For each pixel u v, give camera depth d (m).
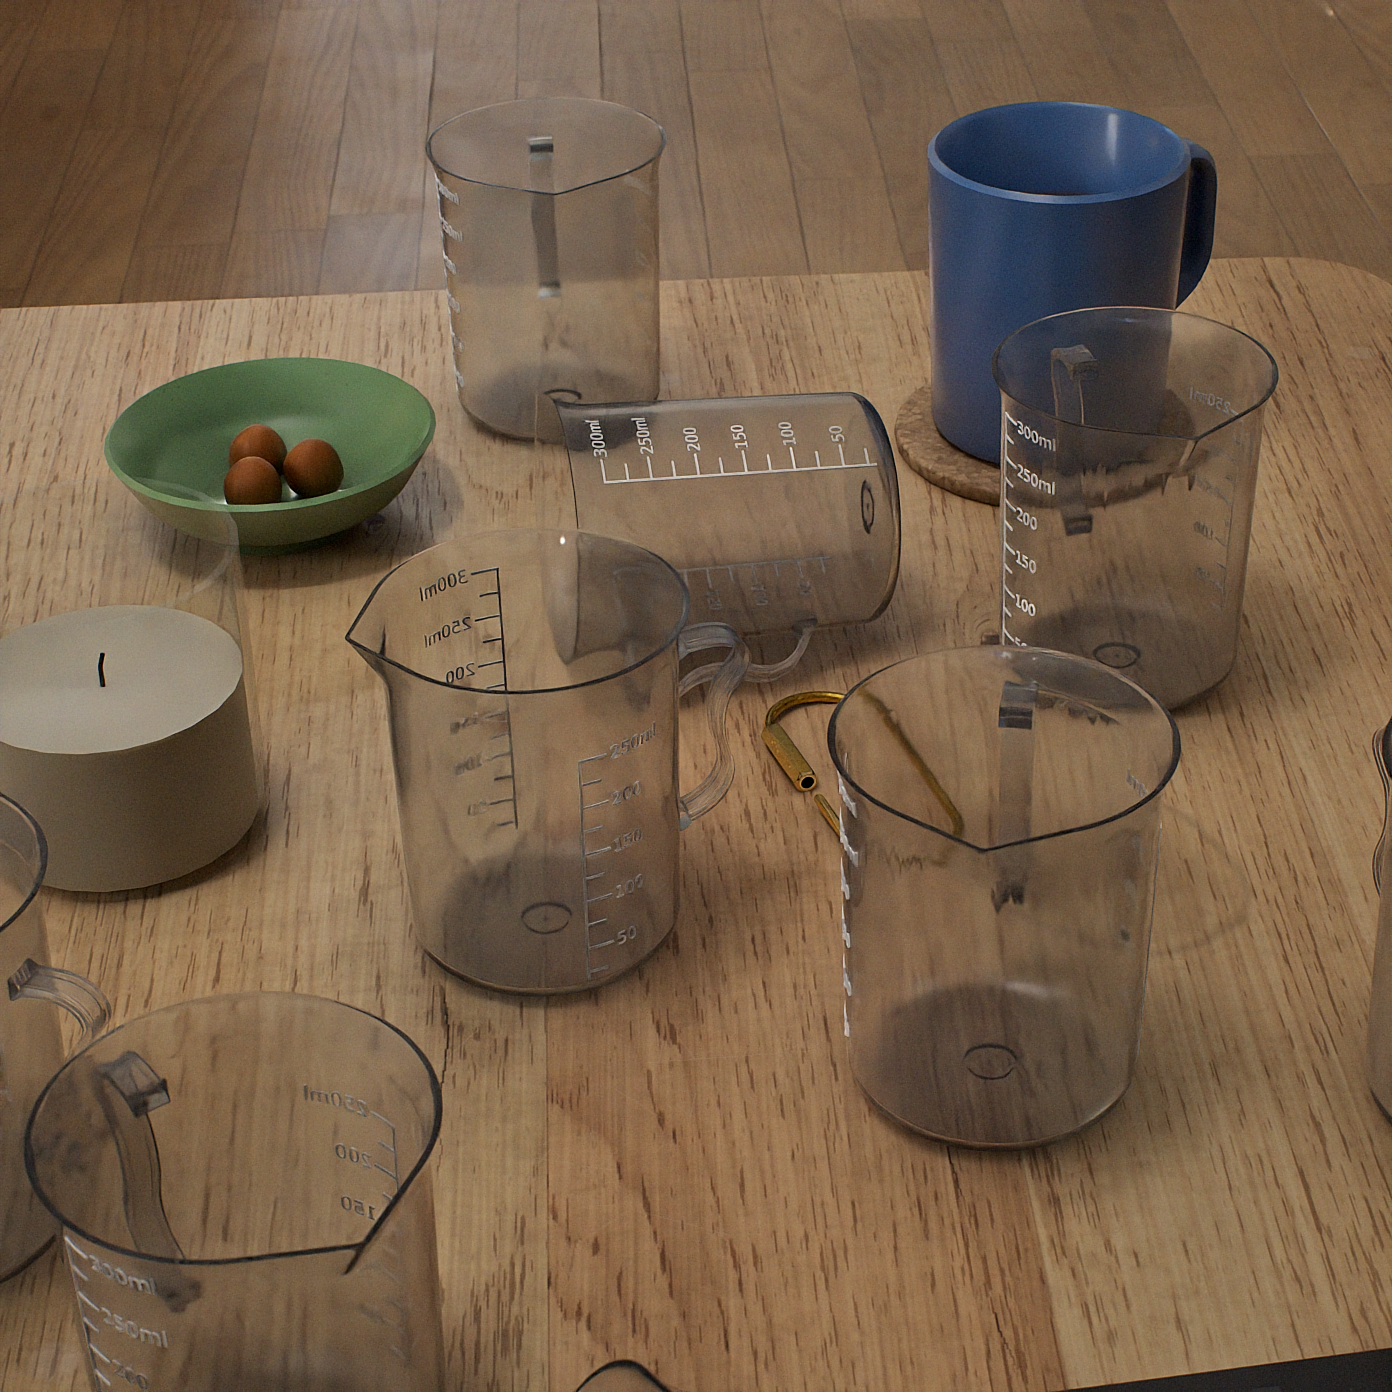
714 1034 0.725
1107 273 0.910
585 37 2.538
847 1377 0.628
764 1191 0.677
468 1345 0.638
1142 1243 0.660
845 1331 0.639
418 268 2.142
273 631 0.891
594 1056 0.719
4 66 2.515
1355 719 0.837
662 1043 0.723
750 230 2.185
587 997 0.739
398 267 2.145
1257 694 0.849
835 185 2.253
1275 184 2.236
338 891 0.779
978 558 0.918
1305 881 0.772
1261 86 2.406
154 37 2.566
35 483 0.975
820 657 0.871
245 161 2.322
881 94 2.410
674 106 2.398
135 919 0.771
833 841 0.793
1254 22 2.533
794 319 1.066
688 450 0.835
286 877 0.785
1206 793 0.808
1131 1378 0.625
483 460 0.980
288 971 0.751
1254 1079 0.706
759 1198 0.675
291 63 2.503
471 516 0.948
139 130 2.383
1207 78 2.424
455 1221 0.671
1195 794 0.807
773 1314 0.644
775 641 0.880
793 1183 0.679
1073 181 0.972
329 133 2.367
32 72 2.501
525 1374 0.630
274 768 0.829
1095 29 2.526
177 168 2.314
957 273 0.927
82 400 1.025
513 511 0.951
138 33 2.575
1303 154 2.284
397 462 0.947
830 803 0.808
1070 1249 0.659
